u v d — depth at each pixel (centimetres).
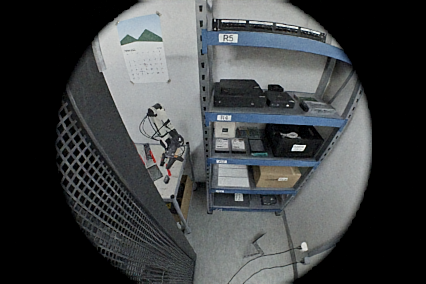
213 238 137.7
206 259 123.0
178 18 70.8
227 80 80.5
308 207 108.2
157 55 84.7
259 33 46.8
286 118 70.2
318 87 90.3
